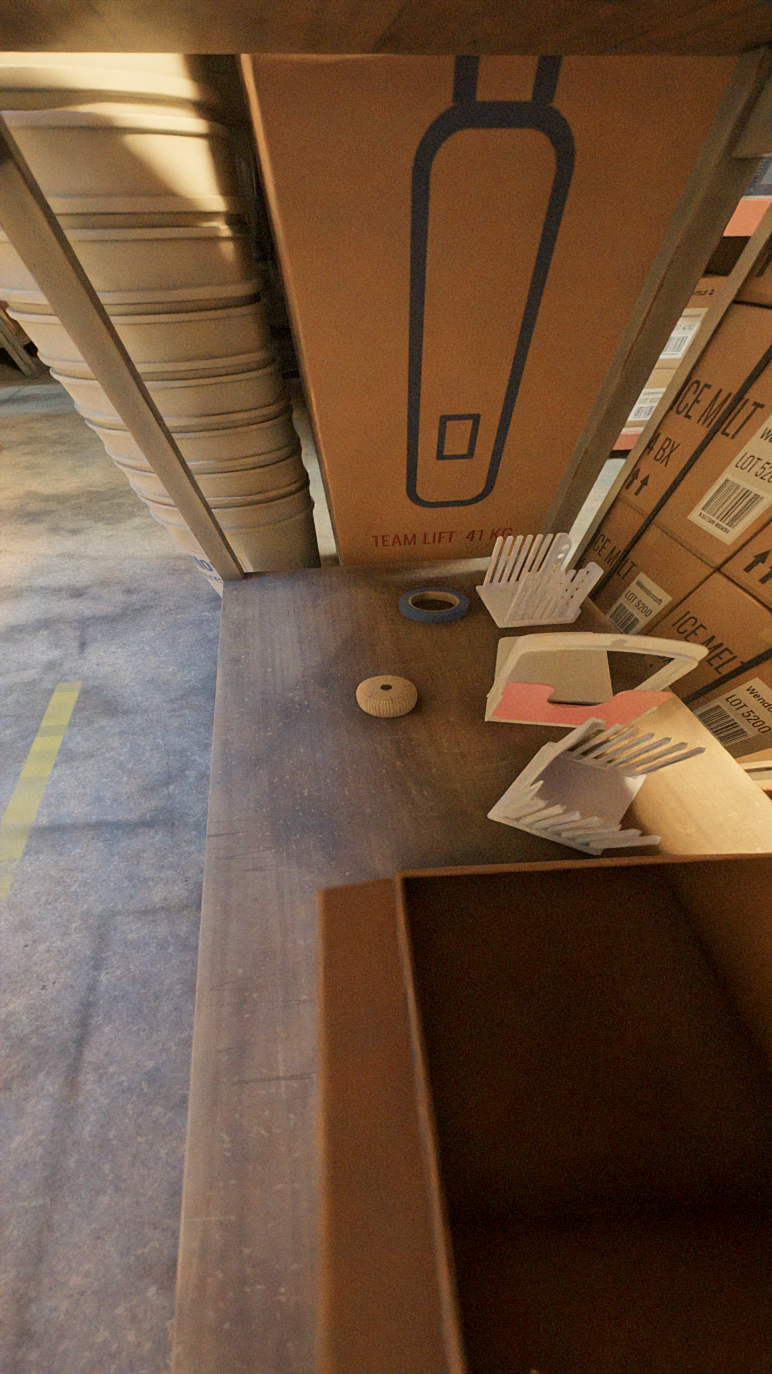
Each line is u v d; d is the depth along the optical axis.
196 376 0.558
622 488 0.716
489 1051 0.356
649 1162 0.313
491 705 0.559
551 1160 0.315
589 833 0.403
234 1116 0.335
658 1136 0.322
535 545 0.689
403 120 0.372
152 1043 0.517
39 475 1.670
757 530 0.517
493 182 0.411
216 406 0.596
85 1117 0.475
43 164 0.381
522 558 0.718
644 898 0.434
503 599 0.764
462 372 0.570
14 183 0.345
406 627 0.728
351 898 0.193
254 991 0.389
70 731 0.834
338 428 0.627
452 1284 0.175
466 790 0.522
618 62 0.355
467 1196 0.303
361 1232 0.125
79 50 0.313
